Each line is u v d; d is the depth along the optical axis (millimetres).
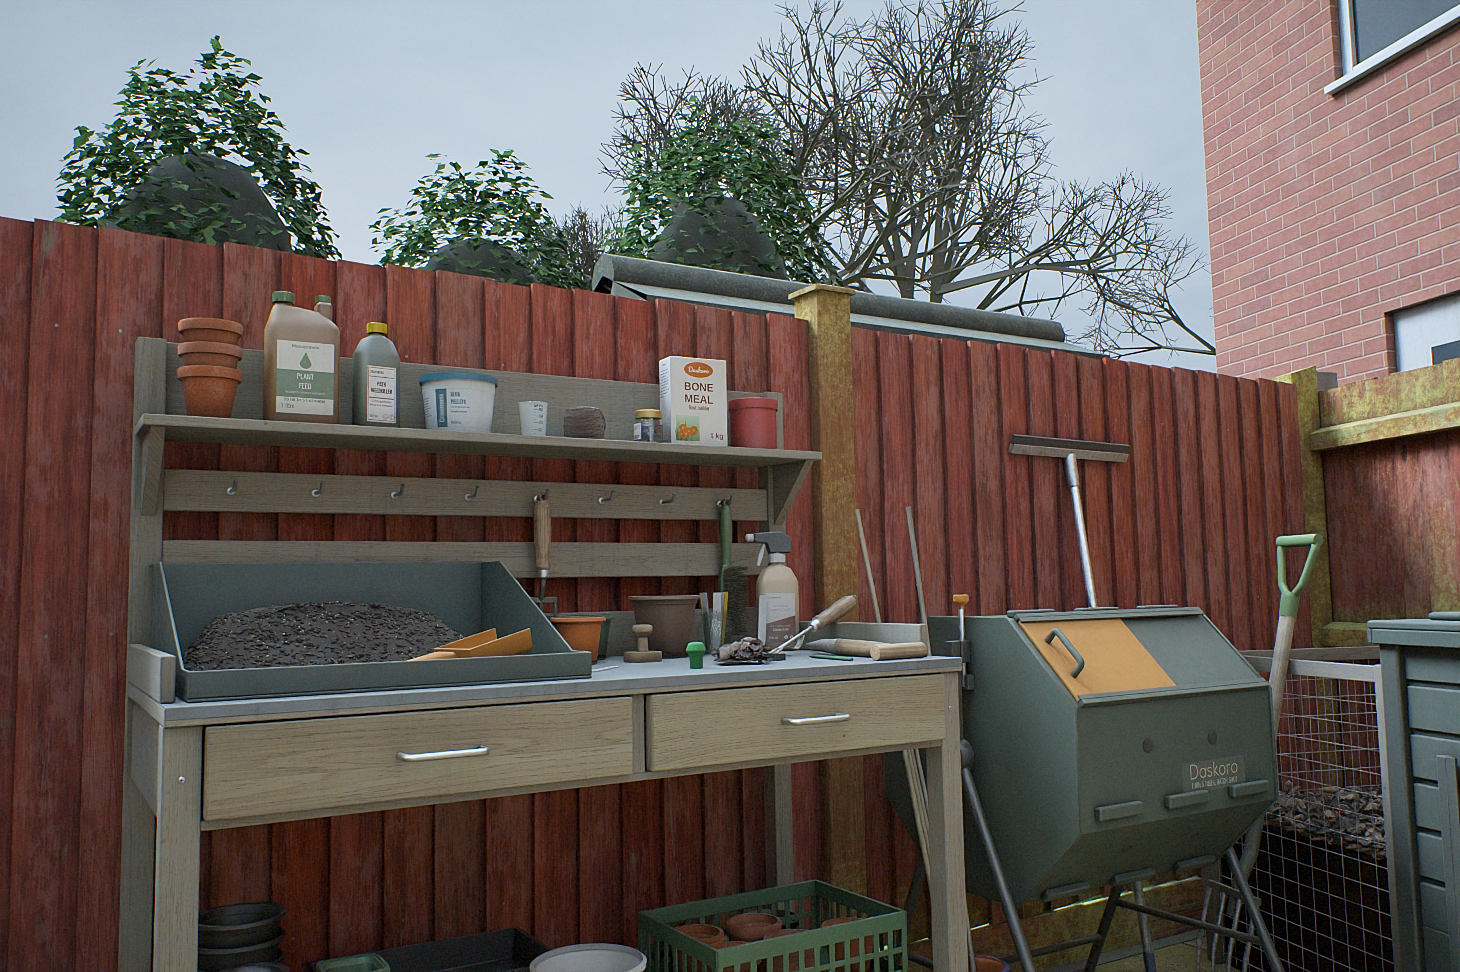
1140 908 2792
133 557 1896
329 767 1496
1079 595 3190
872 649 2048
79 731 1919
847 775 2690
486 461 2315
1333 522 3791
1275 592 3647
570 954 1898
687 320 2604
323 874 2101
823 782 2683
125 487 1980
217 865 1999
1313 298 5654
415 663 1615
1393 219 5167
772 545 2433
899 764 2583
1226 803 2376
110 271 1992
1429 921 2307
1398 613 3532
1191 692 2333
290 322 1968
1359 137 5364
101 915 1906
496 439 2089
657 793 2466
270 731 1463
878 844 2754
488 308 2345
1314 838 2730
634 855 2415
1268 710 2476
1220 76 6354
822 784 2686
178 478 1945
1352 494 3709
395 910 2151
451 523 2271
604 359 2485
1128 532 3319
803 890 2284
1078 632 2365
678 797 2483
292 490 2040
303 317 1985
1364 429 3596
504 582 2072
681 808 2485
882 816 2770
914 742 2030
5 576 1881
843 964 1991
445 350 2292
